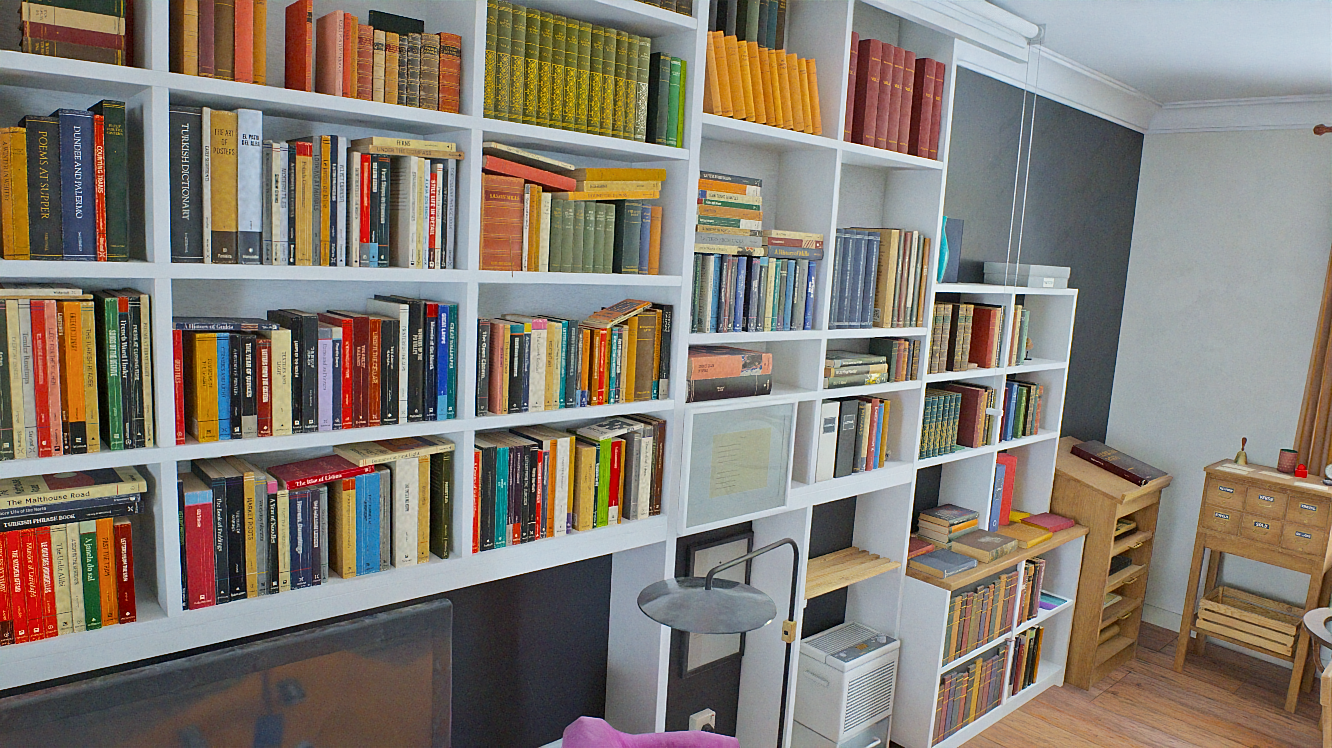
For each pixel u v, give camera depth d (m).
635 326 2.157
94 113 1.427
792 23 2.633
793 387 2.699
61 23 1.302
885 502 3.168
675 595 2.125
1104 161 4.250
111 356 1.419
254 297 1.755
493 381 1.943
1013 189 3.693
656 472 2.282
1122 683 3.927
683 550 2.693
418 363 1.793
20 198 1.303
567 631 2.436
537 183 1.937
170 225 1.456
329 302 1.858
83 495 1.422
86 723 1.192
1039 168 3.818
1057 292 3.618
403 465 1.806
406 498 1.822
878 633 3.176
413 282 1.978
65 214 1.346
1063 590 3.839
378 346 1.727
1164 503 4.565
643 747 2.187
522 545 2.018
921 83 2.810
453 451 1.912
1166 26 3.005
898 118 2.736
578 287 2.283
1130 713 3.656
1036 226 3.877
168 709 1.264
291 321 1.609
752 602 2.126
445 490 1.877
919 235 2.914
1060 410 3.810
